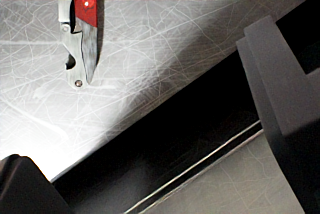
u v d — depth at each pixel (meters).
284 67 0.069
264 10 0.357
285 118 0.058
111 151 0.468
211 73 0.464
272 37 0.079
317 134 0.055
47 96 0.366
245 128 0.352
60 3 0.335
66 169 0.387
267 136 0.060
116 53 0.360
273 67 0.070
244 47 0.085
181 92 0.474
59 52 0.356
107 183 0.421
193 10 0.354
